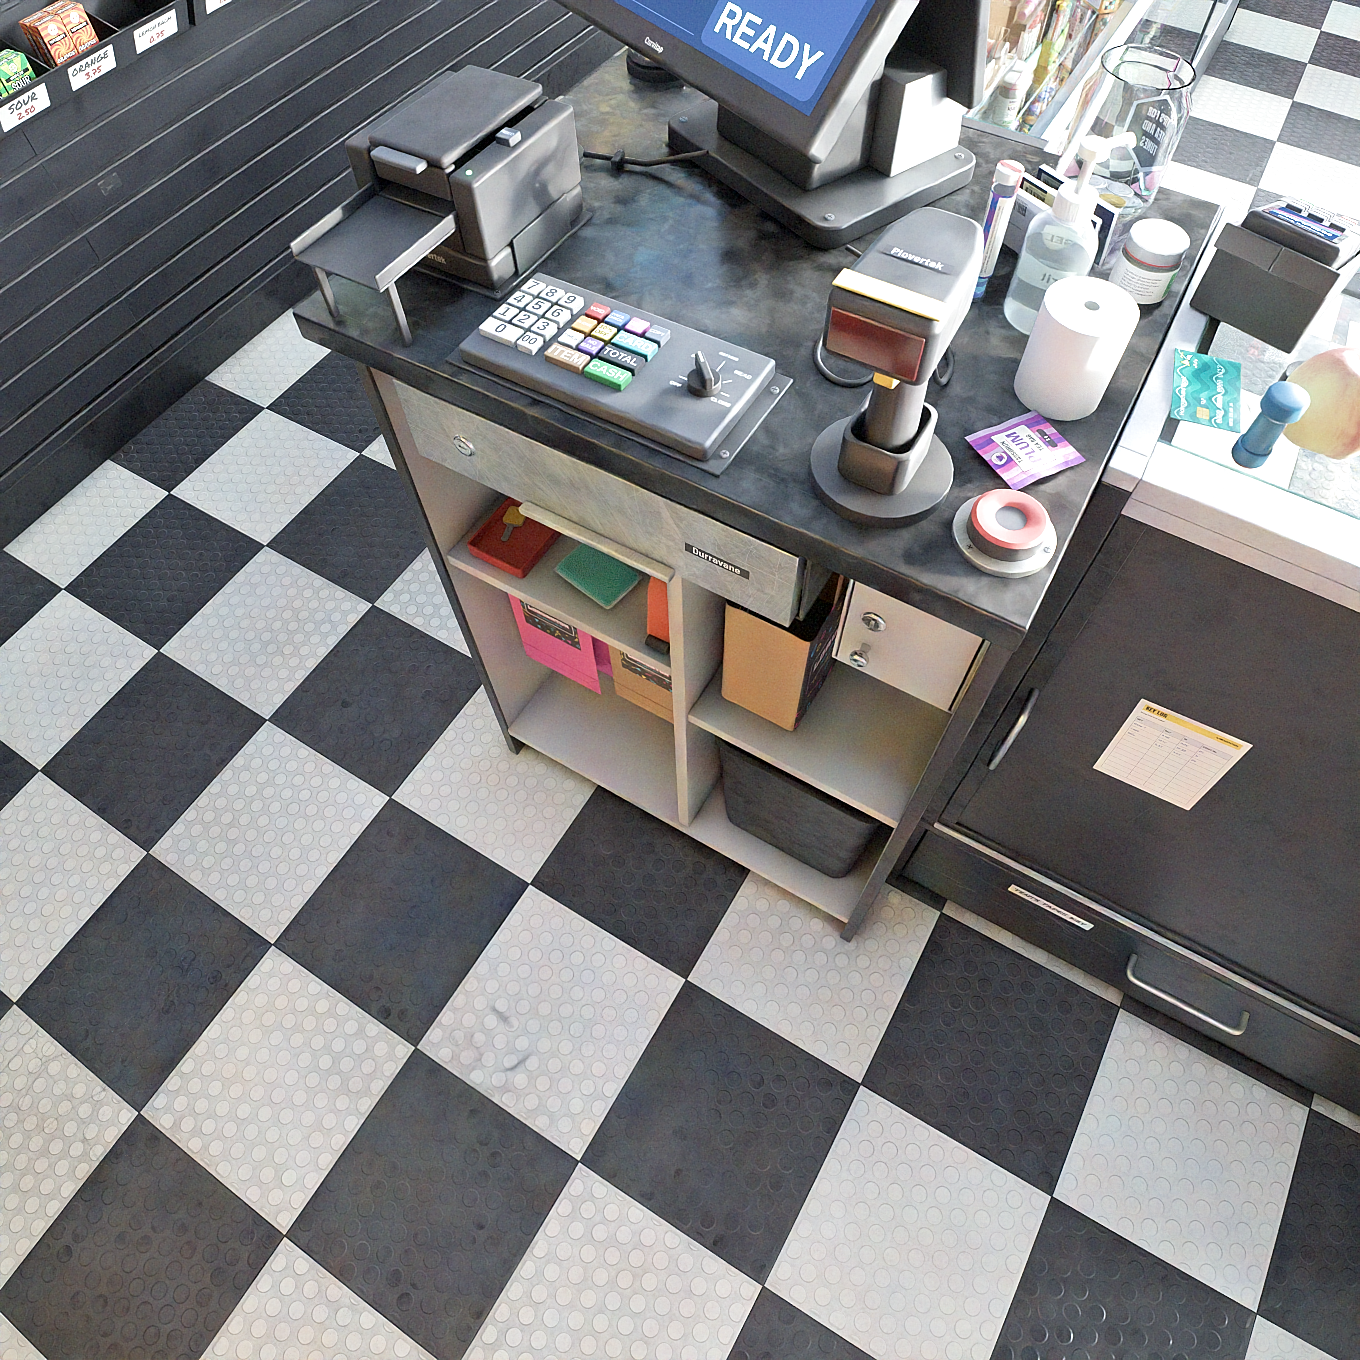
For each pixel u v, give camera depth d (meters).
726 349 0.711
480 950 1.433
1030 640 0.864
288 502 1.927
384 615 1.769
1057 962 1.405
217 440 2.029
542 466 0.766
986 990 1.386
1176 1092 1.303
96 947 1.442
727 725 1.103
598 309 0.729
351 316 0.773
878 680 1.131
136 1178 1.267
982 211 0.837
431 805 1.562
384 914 1.465
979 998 1.380
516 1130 1.298
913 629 0.759
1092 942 1.277
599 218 0.839
